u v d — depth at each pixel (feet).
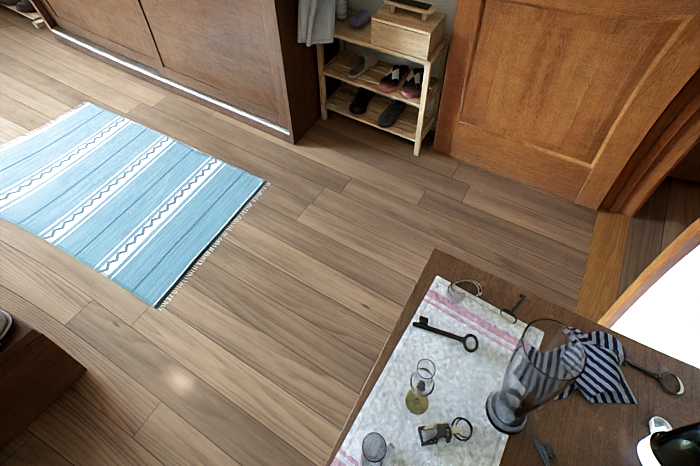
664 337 3.225
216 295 6.392
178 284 6.530
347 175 7.976
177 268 6.698
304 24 7.008
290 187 7.806
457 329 2.605
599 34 5.652
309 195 7.668
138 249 6.955
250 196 7.659
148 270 6.687
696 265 3.256
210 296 6.383
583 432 2.245
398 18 6.888
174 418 5.295
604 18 5.553
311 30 6.954
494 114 7.141
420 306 2.709
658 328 3.358
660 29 5.397
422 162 8.152
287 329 6.012
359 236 7.044
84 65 10.565
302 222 7.265
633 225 7.059
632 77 5.779
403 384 2.402
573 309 6.116
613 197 7.090
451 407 2.319
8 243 7.107
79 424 5.302
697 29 5.282
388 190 7.703
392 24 6.817
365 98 8.631
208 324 6.093
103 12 9.613
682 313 3.141
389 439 2.225
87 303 6.357
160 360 5.772
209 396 5.454
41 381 5.172
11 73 10.194
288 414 5.292
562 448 2.198
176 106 9.468
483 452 2.177
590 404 2.331
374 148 8.446
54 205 7.608
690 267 3.315
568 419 2.284
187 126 9.007
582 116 6.387
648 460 2.125
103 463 5.025
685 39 5.357
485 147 7.631
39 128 9.002
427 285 2.823
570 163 6.947
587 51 5.830
